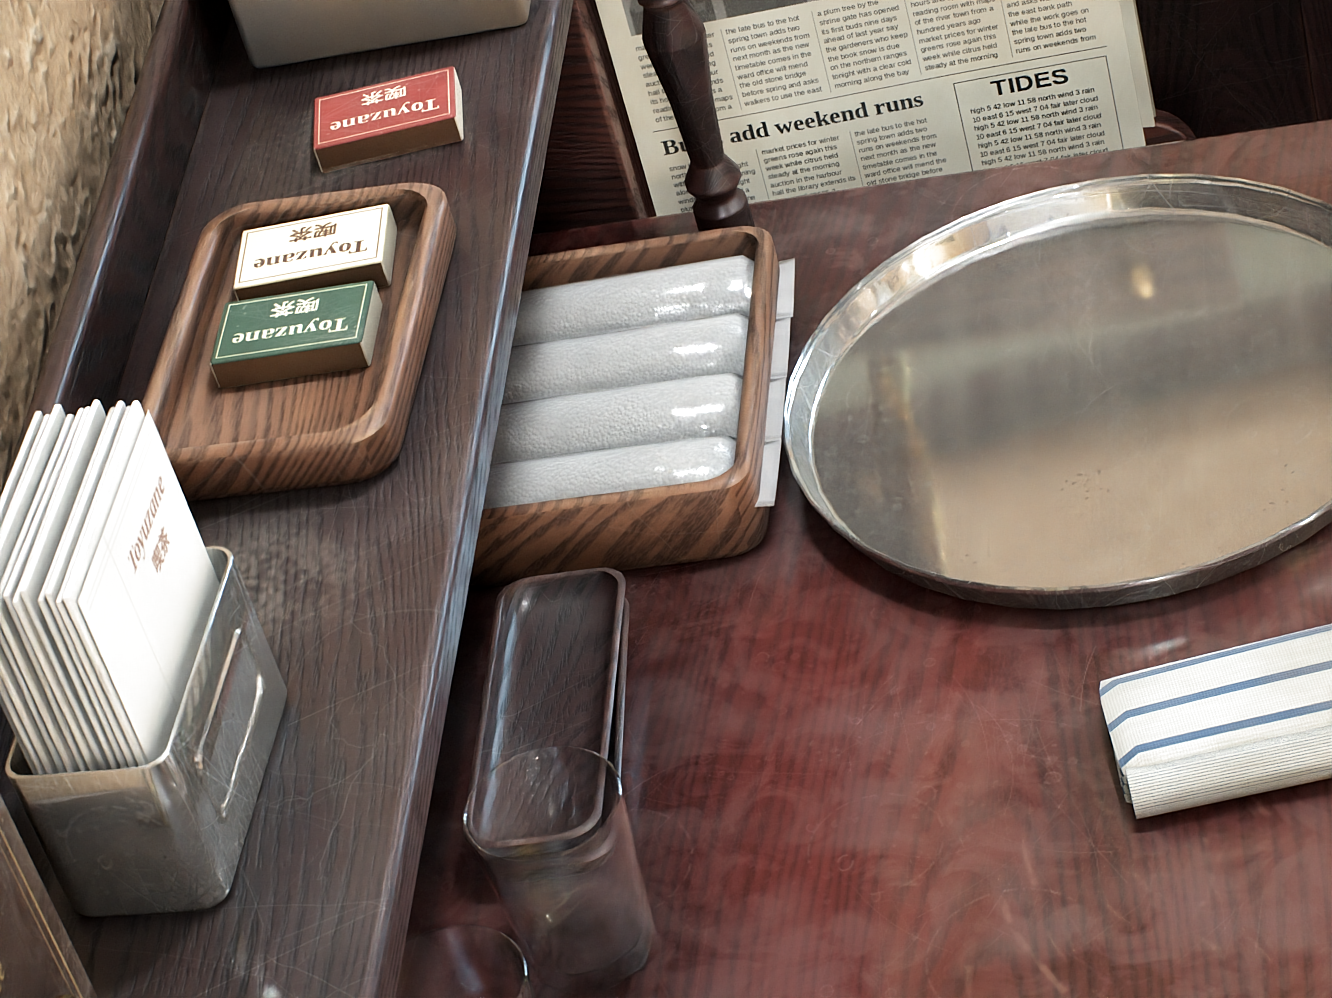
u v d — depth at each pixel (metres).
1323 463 1.637
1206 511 1.631
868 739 1.575
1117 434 1.685
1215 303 1.741
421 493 1.245
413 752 1.148
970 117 2.006
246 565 1.237
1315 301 1.725
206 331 1.331
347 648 1.192
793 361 1.789
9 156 1.344
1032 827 1.513
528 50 1.445
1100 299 1.764
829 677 1.611
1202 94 2.623
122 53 1.477
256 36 1.470
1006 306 1.777
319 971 1.082
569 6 1.487
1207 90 2.621
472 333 1.309
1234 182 1.786
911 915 1.491
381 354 1.300
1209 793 1.488
